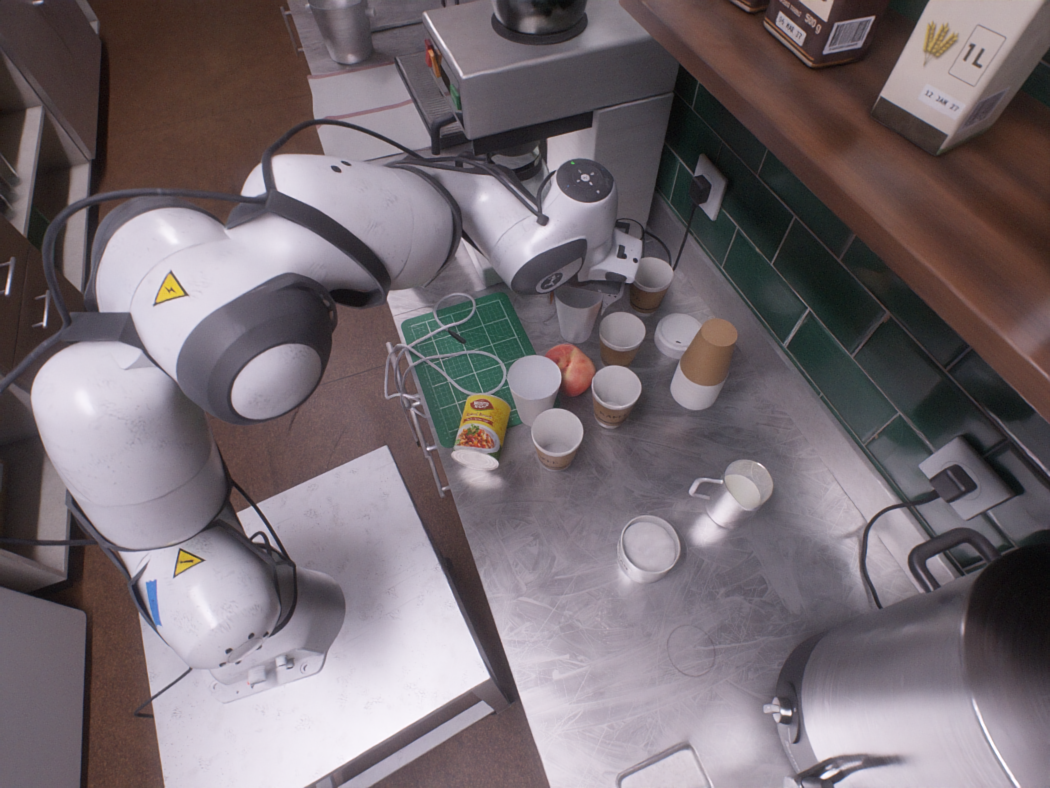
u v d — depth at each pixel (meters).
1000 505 0.660
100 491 0.423
